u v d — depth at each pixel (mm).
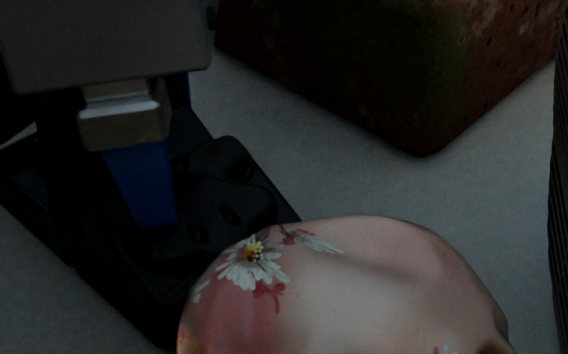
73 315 417
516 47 498
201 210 411
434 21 448
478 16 462
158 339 405
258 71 514
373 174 479
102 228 404
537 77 530
